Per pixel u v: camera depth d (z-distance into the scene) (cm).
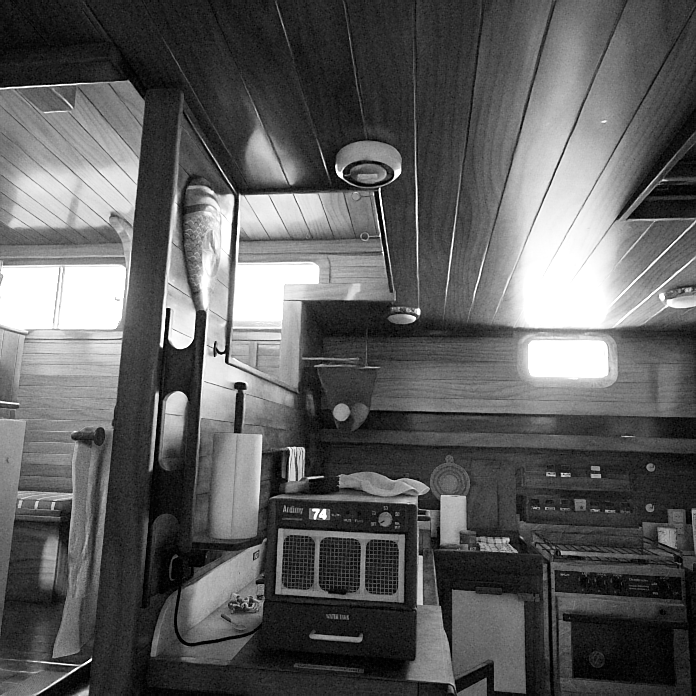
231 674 108.2
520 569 234.3
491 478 293.9
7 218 315.8
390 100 122.0
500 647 230.5
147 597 108.0
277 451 210.2
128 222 315.0
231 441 132.7
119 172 263.4
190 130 129.8
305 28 103.8
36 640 223.2
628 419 292.7
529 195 158.6
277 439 210.1
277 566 115.6
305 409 259.7
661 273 209.5
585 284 223.4
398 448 305.8
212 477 134.1
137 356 111.9
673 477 285.8
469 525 289.2
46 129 232.8
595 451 292.6
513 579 235.5
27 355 341.2
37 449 330.4
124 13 102.0
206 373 140.6
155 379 111.2
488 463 297.7
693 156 154.7
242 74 116.4
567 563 236.3
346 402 274.6
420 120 128.3
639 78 112.7
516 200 161.6
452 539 255.5
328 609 112.5
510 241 188.1
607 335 284.9
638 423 291.8
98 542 113.0
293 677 106.7
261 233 321.6
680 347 280.0
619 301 241.3
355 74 114.9
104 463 115.3
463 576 238.2
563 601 231.7
